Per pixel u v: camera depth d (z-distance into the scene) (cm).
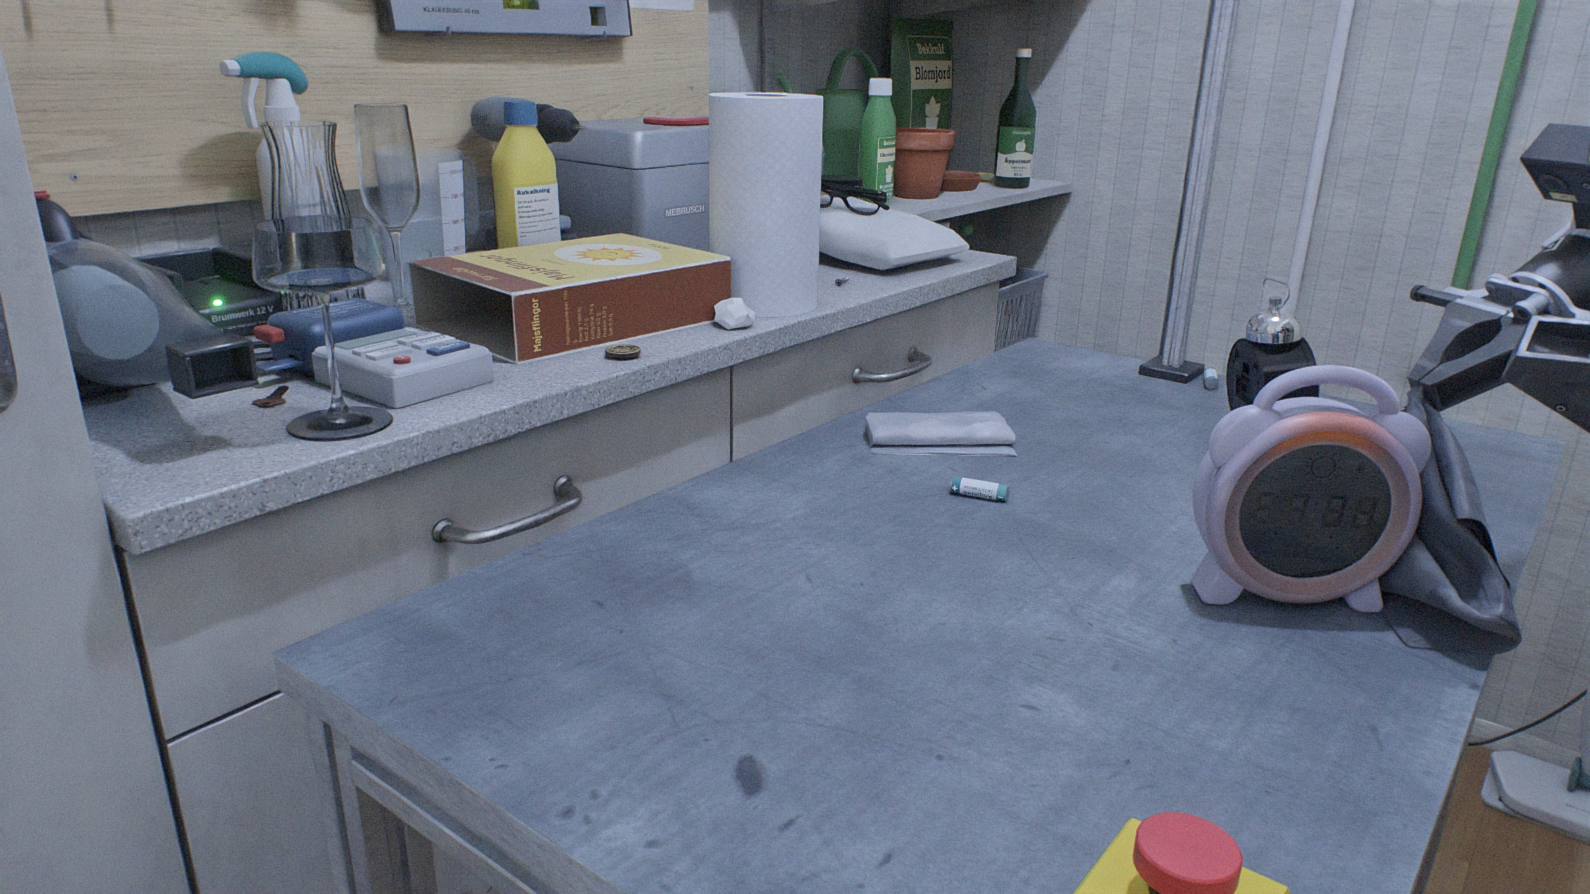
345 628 71.3
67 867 72.0
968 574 80.6
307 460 77.1
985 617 74.7
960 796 56.9
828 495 94.0
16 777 68.2
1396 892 51.1
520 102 119.9
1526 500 96.5
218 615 76.2
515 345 100.0
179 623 74.1
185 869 80.7
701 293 114.7
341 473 78.7
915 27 212.1
